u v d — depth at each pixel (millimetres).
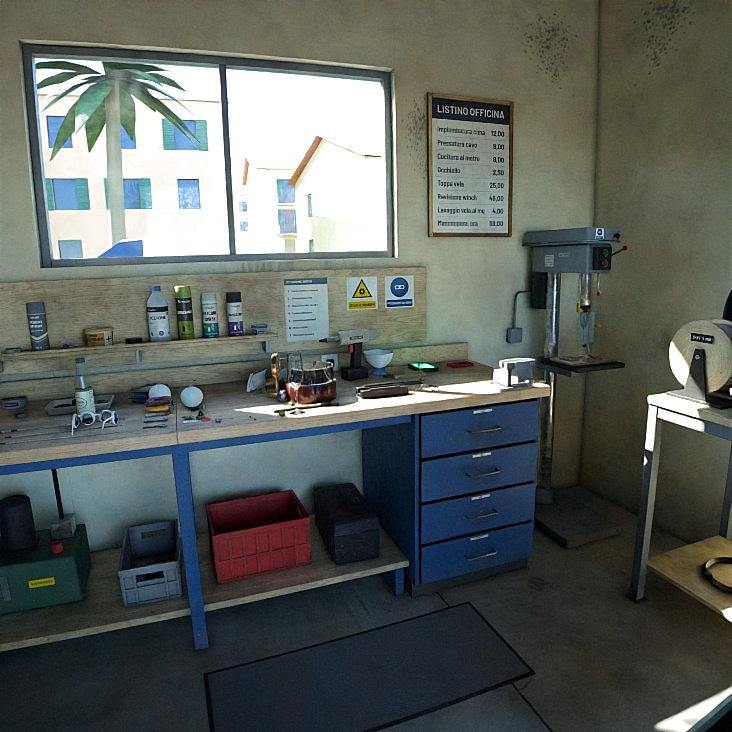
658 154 2528
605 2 2718
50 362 2141
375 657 1881
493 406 2143
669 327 2570
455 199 2658
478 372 2492
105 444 1635
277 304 2428
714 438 2381
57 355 2016
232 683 1765
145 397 2063
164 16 2079
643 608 2093
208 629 2049
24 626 1809
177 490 1808
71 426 1780
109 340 2116
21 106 1964
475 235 2724
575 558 2482
